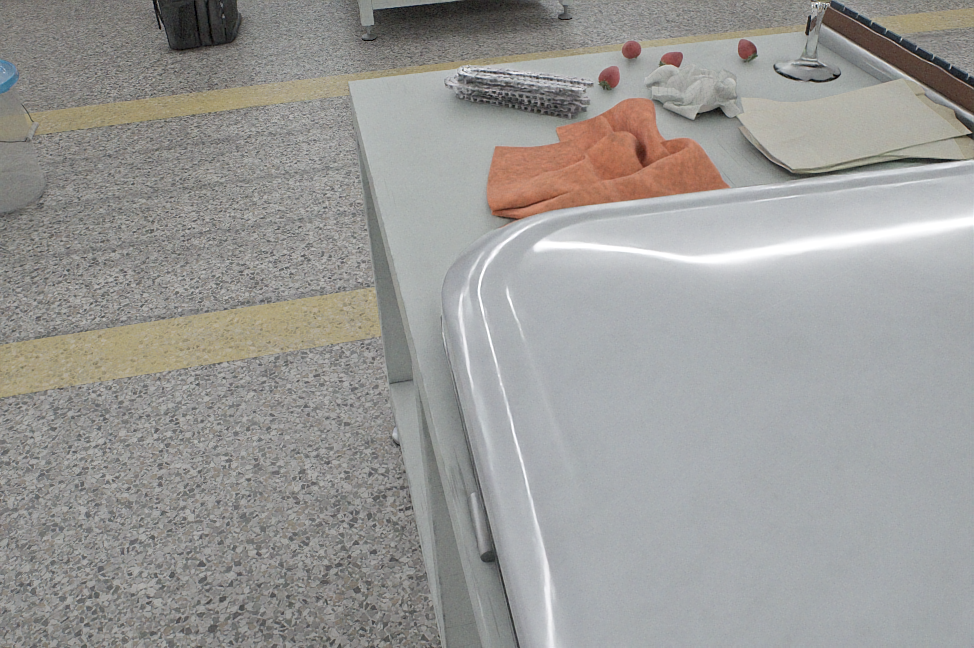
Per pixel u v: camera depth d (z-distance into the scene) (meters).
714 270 0.584
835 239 0.613
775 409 0.476
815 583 0.390
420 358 0.631
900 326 0.526
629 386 0.503
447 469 0.545
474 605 0.497
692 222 0.646
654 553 0.413
